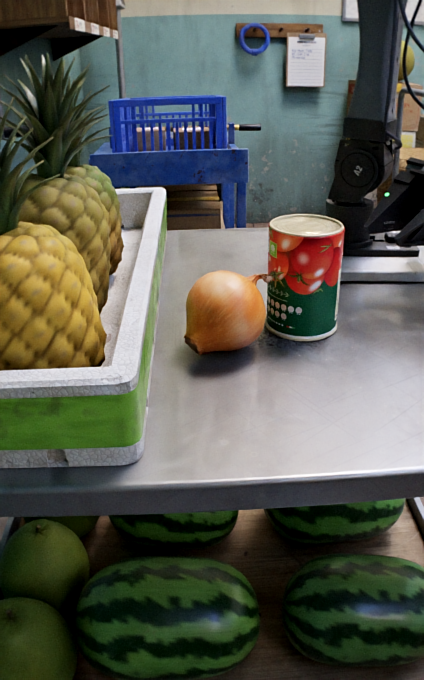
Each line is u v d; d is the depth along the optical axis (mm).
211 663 671
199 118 1614
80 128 454
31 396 351
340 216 695
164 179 1643
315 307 524
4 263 352
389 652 679
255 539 972
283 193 3388
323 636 678
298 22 2886
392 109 633
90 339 401
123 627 658
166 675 671
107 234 496
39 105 441
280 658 767
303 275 507
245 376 488
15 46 1479
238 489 374
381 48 577
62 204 453
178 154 1608
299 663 759
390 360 508
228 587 713
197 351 501
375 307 609
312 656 698
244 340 497
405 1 573
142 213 814
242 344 502
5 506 372
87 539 973
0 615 640
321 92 3088
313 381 479
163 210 735
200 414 440
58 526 824
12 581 769
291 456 394
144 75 2992
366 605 686
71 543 819
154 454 398
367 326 569
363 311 600
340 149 657
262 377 486
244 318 483
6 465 382
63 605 797
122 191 799
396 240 554
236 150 1611
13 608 652
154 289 539
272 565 920
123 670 658
